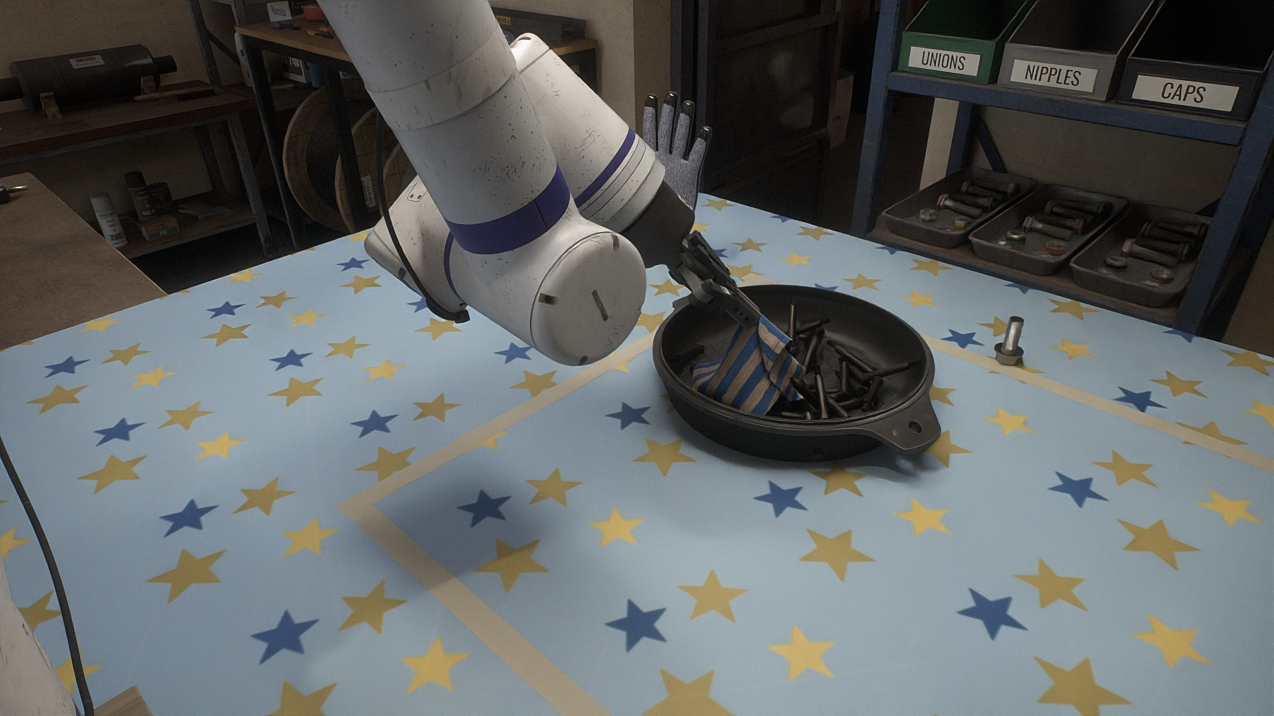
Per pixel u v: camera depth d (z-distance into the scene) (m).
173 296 1.127
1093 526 0.695
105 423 0.864
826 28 3.024
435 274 0.617
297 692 0.571
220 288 1.146
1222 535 0.683
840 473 0.764
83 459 0.810
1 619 0.358
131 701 0.554
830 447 0.758
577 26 2.434
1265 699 0.549
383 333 1.021
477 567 0.671
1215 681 0.562
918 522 0.705
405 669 0.586
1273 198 1.370
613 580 0.655
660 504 0.733
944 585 0.642
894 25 1.328
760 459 0.785
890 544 0.683
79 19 2.995
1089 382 0.888
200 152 3.458
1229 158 1.433
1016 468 0.764
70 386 0.930
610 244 0.531
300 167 3.022
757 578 0.653
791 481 0.756
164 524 0.725
